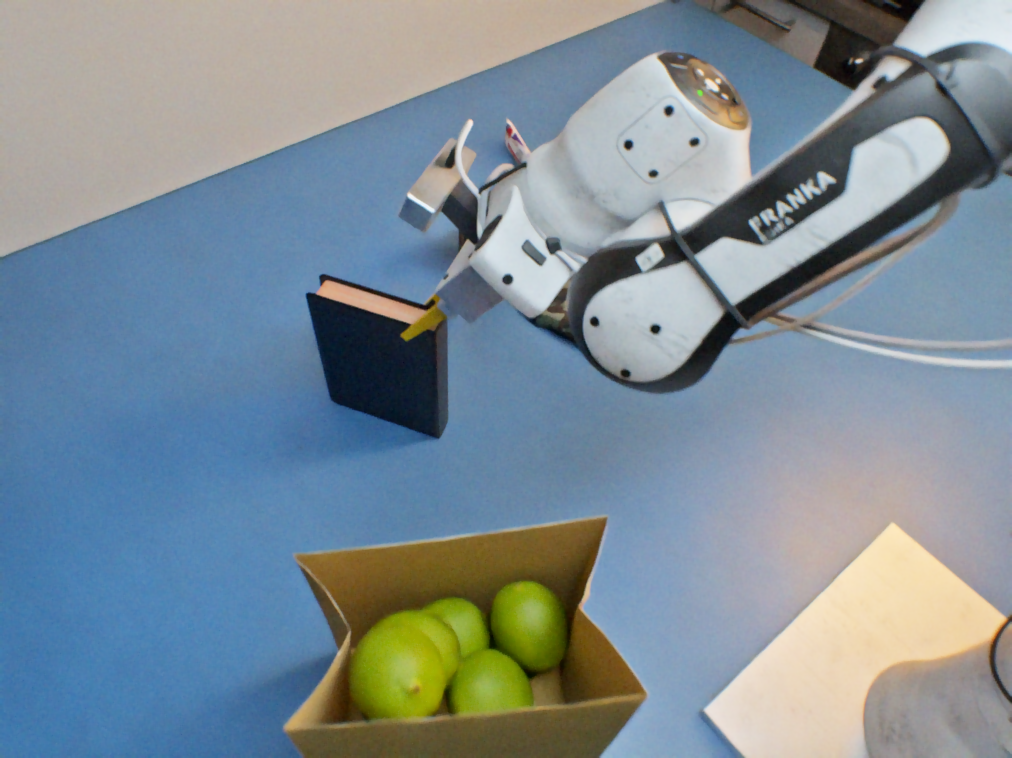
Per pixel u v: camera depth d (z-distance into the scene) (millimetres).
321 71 1081
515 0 1227
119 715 636
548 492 788
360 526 754
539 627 518
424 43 1167
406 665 413
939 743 562
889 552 751
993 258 1051
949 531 783
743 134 444
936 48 319
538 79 1280
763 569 746
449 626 506
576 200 489
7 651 664
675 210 461
